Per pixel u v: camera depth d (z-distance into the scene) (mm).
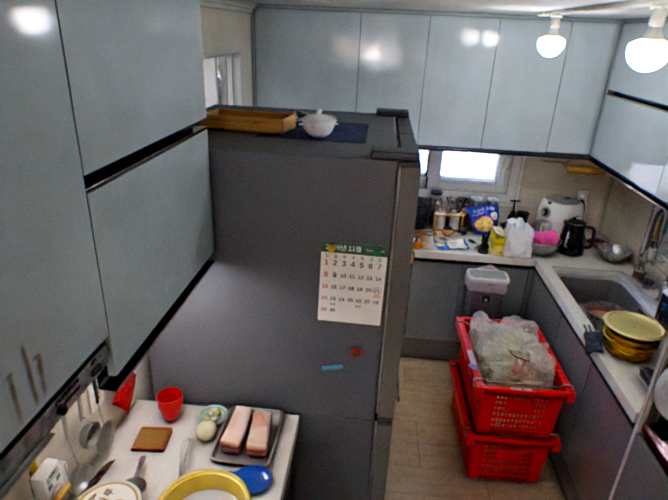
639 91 2677
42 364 796
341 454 1947
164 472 1607
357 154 1532
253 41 3162
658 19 1419
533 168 3644
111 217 972
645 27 2665
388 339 1722
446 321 3541
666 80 2429
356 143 1679
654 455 1869
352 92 3228
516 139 3250
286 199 1556
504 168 3638
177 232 1308
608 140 2994
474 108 3199
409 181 1499
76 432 1518
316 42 3131
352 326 1715
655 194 2451
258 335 1765
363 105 3254
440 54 3092
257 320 1741
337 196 1538
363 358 1762
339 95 3243
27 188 731
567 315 2699
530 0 1790
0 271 690
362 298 1668
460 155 3788
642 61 1445
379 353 1749
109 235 969
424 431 3030
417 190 1507
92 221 907
